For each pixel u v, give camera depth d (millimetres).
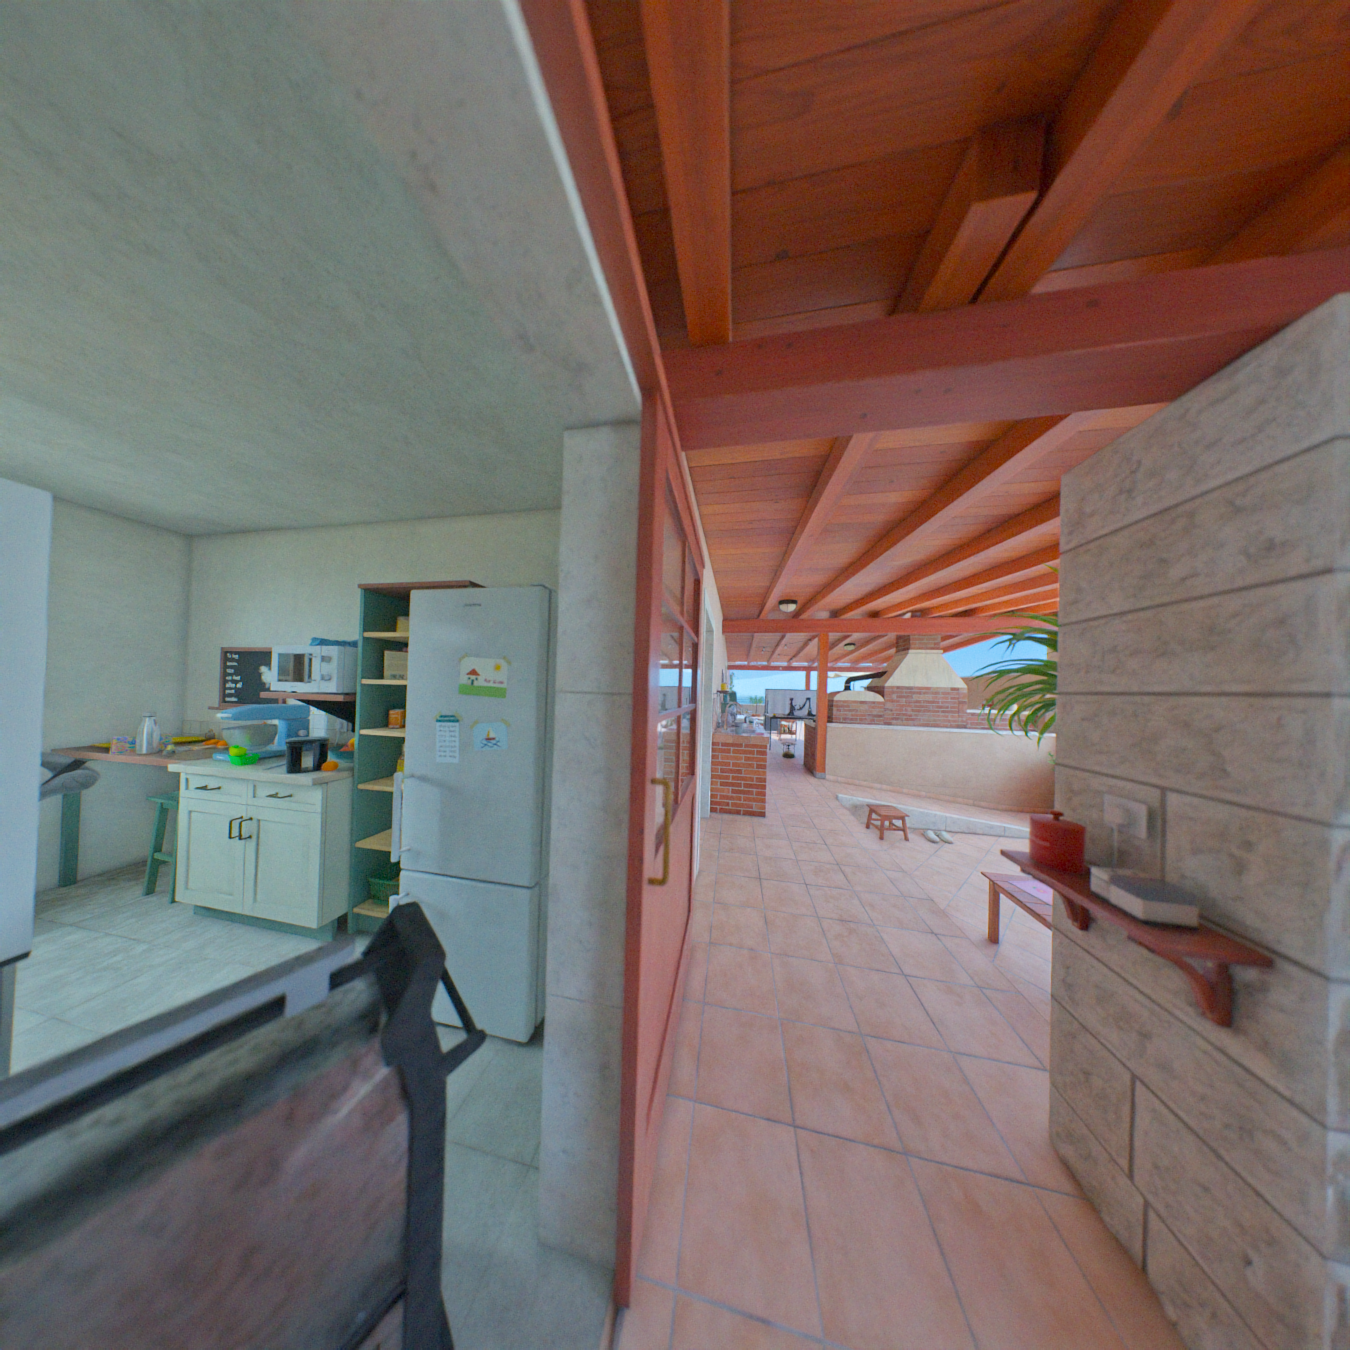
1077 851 807
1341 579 515
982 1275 717
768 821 3202
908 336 674
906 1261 732
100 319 930
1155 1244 706
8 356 1047
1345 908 508
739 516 1838
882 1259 733
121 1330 330
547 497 1745
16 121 599
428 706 1204
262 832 1581
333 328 936
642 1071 705
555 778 750
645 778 671
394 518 2017
